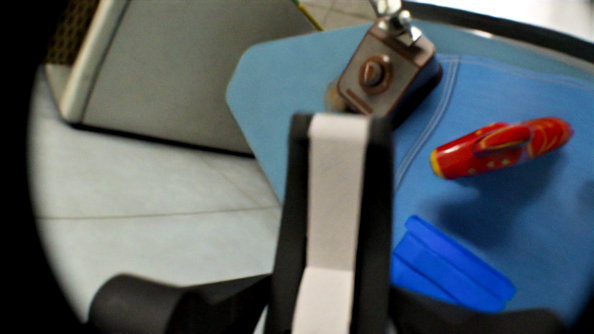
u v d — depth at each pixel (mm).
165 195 367
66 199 245
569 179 270
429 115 349
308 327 89
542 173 283
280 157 448
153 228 287
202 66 547
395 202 353
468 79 332
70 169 295
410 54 308
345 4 1435
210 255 296
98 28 362
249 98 499
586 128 267
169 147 553
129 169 380
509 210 294
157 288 53
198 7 482
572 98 276
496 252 293
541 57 300
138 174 381
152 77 473
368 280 111
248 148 771
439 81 346
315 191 99
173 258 260
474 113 325
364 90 349
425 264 239
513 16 302
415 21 380
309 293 96
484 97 322
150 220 297
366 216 115
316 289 97
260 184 615
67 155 318
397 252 252
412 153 352
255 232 397
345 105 405
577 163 268
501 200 299
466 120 329
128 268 216
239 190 522
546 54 776
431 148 343
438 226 326
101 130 450
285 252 118
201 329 59
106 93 418
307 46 456
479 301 213
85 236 219
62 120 396
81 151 348
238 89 515
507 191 298
